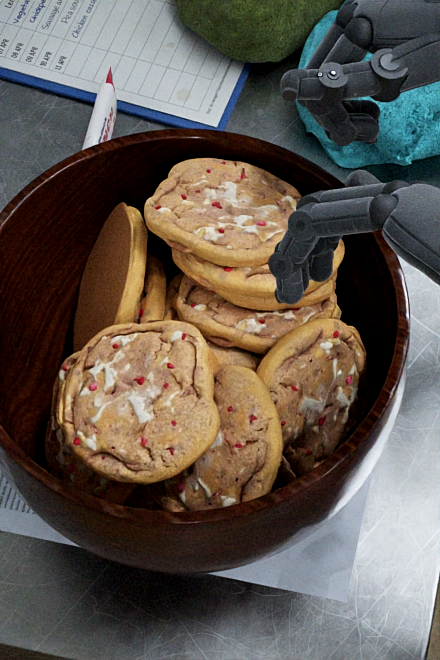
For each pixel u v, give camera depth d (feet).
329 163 3.919
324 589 3.369
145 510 2.931
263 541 3.048
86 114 4.009
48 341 3.528
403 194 2.653
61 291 3.541
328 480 2.975
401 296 3.141
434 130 3.813
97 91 4.023
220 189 3.271
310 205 2.731
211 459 3.099
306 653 3.303
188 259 3.182
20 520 3.461
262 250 3.147
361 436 2.985
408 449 3.530
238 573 3.390
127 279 3.231
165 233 3.174
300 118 3.990
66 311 3.559
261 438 3.042
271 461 3.044
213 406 3.041
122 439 3.085
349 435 3.319
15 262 3.374
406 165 3.912
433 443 3.536
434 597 3.358
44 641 3.327
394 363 3.062
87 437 3.109
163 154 3.401
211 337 3.198
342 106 3.098
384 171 3.904
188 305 3.217
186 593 3.373
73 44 4.101
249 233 3.163
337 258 3.251
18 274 3.406
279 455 3.050
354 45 3.016
